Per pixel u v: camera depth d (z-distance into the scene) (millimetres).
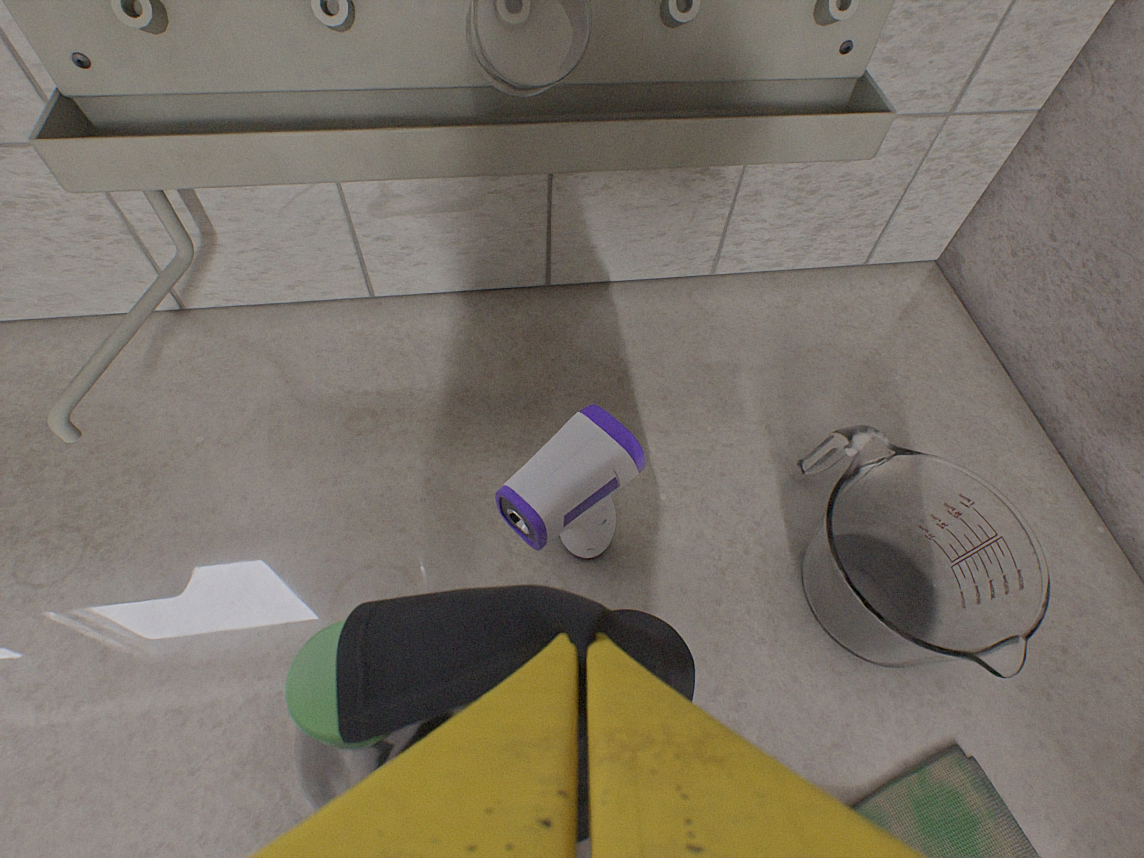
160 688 373
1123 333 448
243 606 402
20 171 414
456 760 85
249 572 414
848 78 435
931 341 565
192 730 362
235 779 350
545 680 113
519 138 381
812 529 456
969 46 443
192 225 467
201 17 346
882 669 405
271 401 488
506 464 470
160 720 364
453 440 479
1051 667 412
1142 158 424
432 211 488
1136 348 440
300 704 151
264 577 413
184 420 474
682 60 406
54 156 348
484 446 477
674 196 511
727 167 496
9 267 472
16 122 389
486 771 82
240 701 372
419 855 66
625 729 94
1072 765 380
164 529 426
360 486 453
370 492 451
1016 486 486
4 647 380
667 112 442
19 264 472
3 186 421
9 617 389
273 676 380
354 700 141
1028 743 385
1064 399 499
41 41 344
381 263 522
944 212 571
